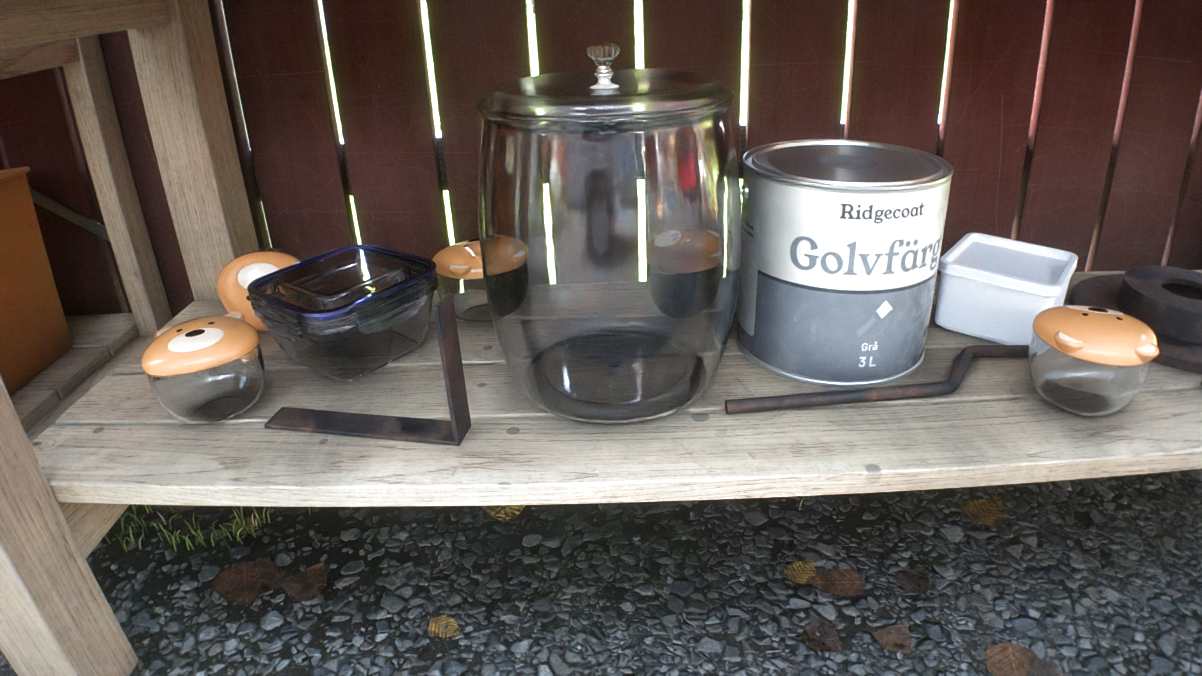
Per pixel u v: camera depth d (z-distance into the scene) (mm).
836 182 556
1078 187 888
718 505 810
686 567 726
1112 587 653
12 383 767
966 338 695
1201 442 516
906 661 604
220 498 536
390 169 893
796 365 631
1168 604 624
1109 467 515
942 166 594
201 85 773
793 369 635
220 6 816
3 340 754
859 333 599
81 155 896
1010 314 659
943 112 863
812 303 599
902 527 759
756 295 642
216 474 544
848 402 596
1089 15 791
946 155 875
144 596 702
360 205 914
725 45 823
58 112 855
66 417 628
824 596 680
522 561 744
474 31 819
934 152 874
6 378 758
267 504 537
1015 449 529
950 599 663
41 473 523
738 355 690
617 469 535
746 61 3611
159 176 896
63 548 541
